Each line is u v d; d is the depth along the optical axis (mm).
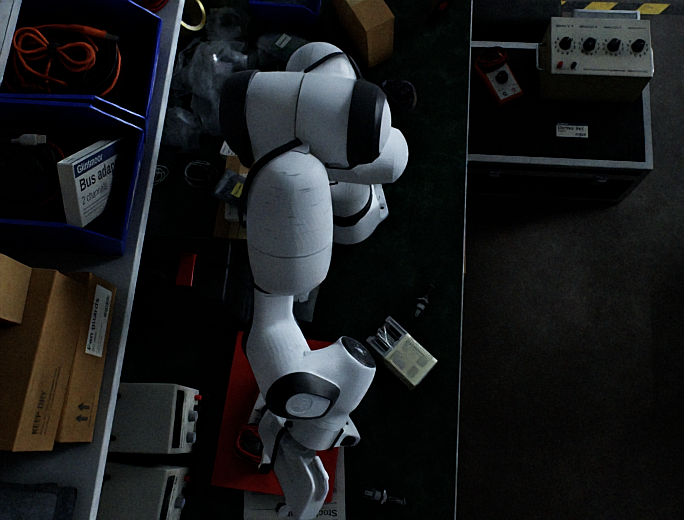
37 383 728
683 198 2242
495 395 2100
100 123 887
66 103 847
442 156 1472
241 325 1376
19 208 852
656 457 2021
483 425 2077
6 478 854
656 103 2345
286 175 720
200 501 1300
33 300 736
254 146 764
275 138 757
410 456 1300
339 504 1283
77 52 970
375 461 1301
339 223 1324
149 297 1166
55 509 799
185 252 1185
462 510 2012
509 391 2101
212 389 1360
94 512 845
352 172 1069
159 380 1372
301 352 942
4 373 715
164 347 1390
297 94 749
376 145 764
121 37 995
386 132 774
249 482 1279
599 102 2044
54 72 1009
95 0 912
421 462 1296
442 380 1337
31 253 939
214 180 1487
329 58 821
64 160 794
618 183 2098
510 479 2028
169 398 1195
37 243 905
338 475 1298
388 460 1300
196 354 1382
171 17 1034
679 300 2148
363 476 1295
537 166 2018
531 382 2105
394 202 1449
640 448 2030
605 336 2130
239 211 784
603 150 2000
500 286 2196
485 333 2156
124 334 905
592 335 2134
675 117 2326
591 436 2049
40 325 728
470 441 2066
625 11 2260
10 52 920
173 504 1234
